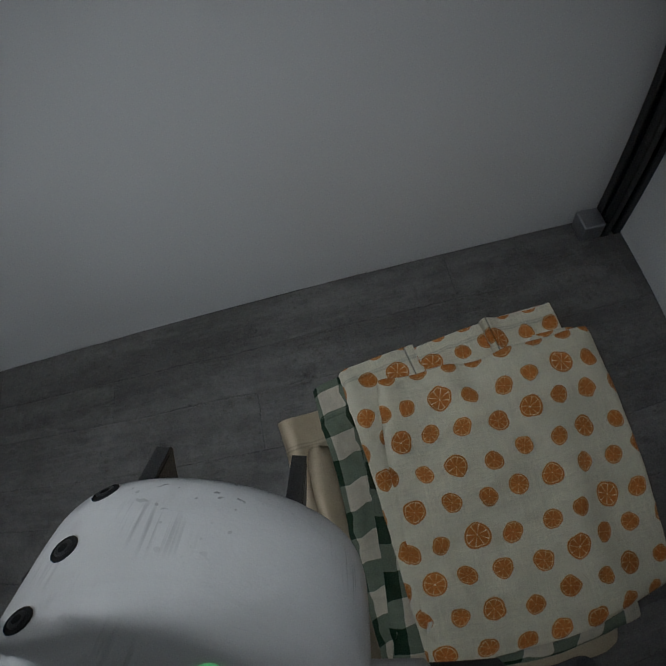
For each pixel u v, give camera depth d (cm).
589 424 39.0
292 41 26.2
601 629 31.1
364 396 45.8
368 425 43.7
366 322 50.9
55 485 49.7
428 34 27.0
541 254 50.2
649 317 44.4
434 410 43.2
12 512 49.2
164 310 52.9
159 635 5.5
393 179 39.8
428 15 25.7
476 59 29.3
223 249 44.6
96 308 49.6
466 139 36.5
